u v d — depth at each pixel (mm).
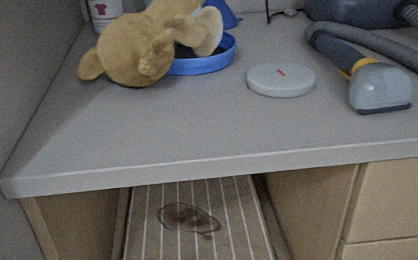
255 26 854
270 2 945
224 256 779
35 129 496
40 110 540
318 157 451
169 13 572
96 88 598
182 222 857
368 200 517
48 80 613
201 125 494
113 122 506
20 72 505
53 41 661
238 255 780
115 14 809
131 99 563
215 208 898
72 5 823
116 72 540
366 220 542
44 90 589
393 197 520
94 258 724
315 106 528
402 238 584
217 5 832
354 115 504
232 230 838
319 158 452
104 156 440
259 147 447
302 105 532
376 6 755
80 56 720
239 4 937
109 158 436
